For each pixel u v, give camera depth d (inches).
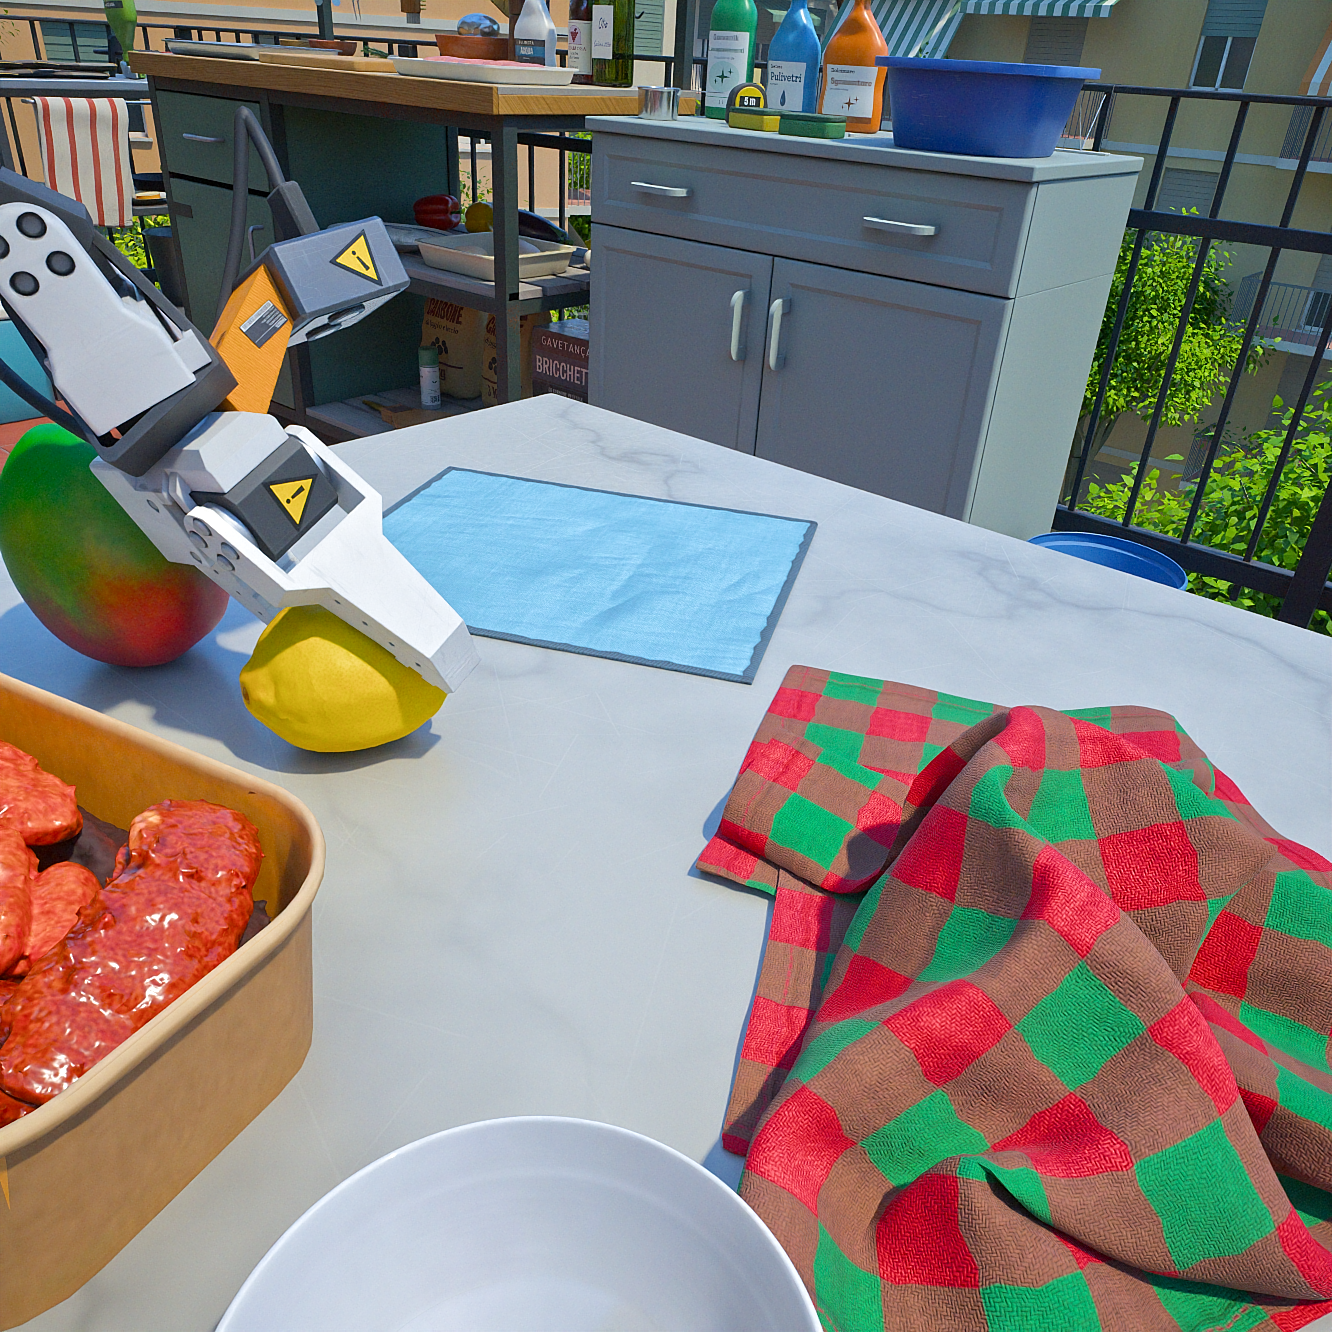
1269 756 15.37
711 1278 7.36
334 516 21.18
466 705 15.42
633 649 17.01
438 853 12.59
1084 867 10.78
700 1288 7.44
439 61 79.96
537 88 77.33
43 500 14.07
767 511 22.64
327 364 107.30
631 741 14.84
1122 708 15.40
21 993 7.79
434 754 14.33
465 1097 9.71
